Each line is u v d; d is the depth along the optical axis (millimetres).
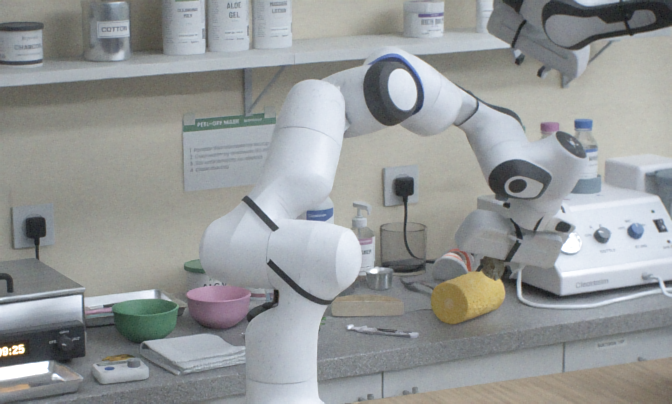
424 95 3005
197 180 3706
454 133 3953
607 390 3190
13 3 3463
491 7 3779
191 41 3497
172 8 3478
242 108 3719
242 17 3537
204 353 3200
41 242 3579
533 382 3244
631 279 3650
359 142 3855
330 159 2820
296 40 3718
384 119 2885
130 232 3668
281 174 2789
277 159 2807
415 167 3917
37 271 3349
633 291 3665
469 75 3939
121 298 3630
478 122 3231
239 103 3714
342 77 2924
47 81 3298
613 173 3914
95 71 3334
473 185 4003
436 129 3056
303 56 3513
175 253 3721
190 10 3483
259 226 2763
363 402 3147
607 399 3140
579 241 3634
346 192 3866
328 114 2834
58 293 3209
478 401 3141
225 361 3189
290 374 2783
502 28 3377
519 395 3171
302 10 3732
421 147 3924
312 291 2736
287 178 2786
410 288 3721
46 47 3510
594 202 3723
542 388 3208
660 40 4142
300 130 2814
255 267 2753
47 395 3034
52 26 3507
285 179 2786
